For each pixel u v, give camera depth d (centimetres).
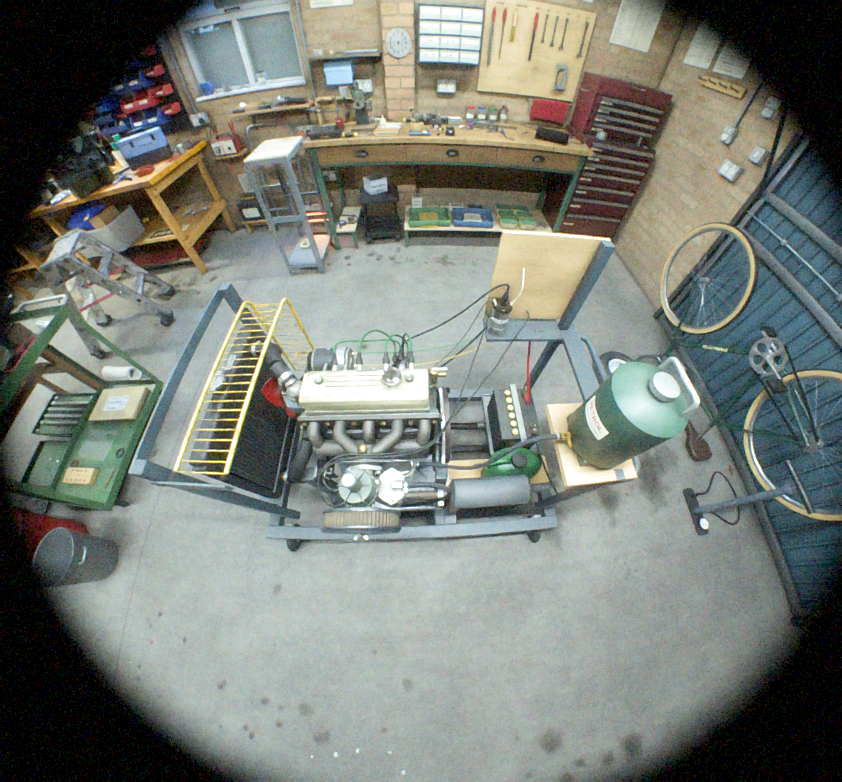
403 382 64.5
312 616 104.8
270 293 209.0
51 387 138.3
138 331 186.0
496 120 203.4
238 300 73.8
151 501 123.5
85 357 171.1
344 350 83.4
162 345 179.0
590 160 192.3
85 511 115.8
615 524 128.8
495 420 121.3
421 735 83.5
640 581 114.4
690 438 150.3
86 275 134.1
